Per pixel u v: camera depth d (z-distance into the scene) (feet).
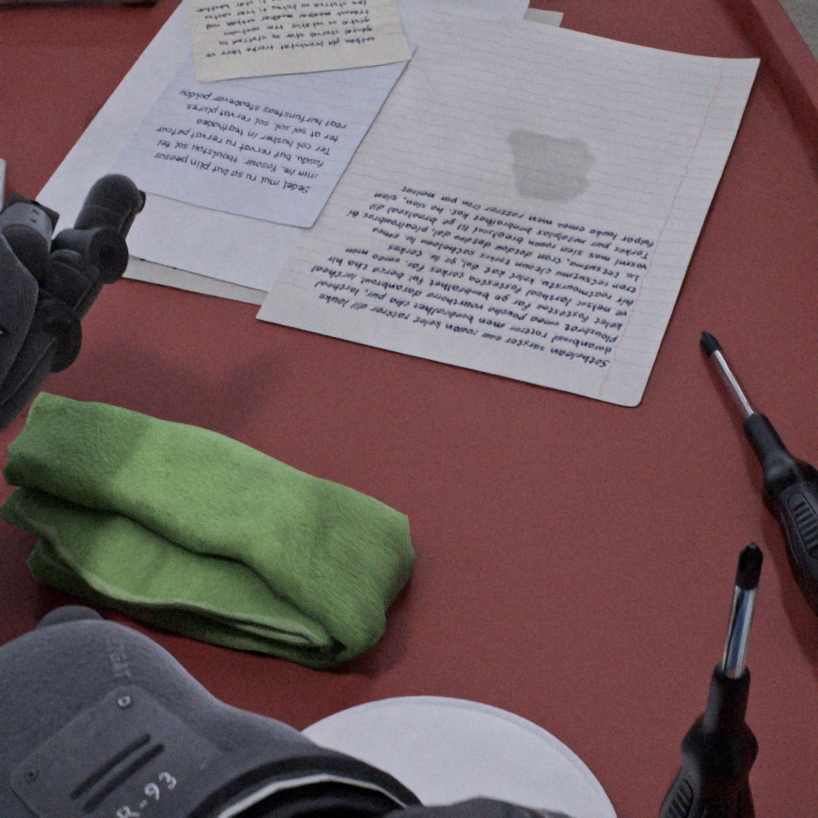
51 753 1.409
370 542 2.275
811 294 2.663
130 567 2.260
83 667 1.473
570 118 2.908
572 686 2.255
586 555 2.379
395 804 1.279
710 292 2.669
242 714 1.419
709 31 3.046
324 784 1.257
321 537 2.246
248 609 2.232
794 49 2.895
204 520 2.256
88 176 2.840
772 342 2.606
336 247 2.727
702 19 3.066
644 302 2.650
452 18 3.063
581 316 2.637
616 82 2.962
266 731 1.397
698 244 2.731
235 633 2.281
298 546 2.230
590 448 2.490
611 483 2.452
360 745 2.134
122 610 2.328
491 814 1.062
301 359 2.600
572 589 2.346
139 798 1.351
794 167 2.834
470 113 2.914
